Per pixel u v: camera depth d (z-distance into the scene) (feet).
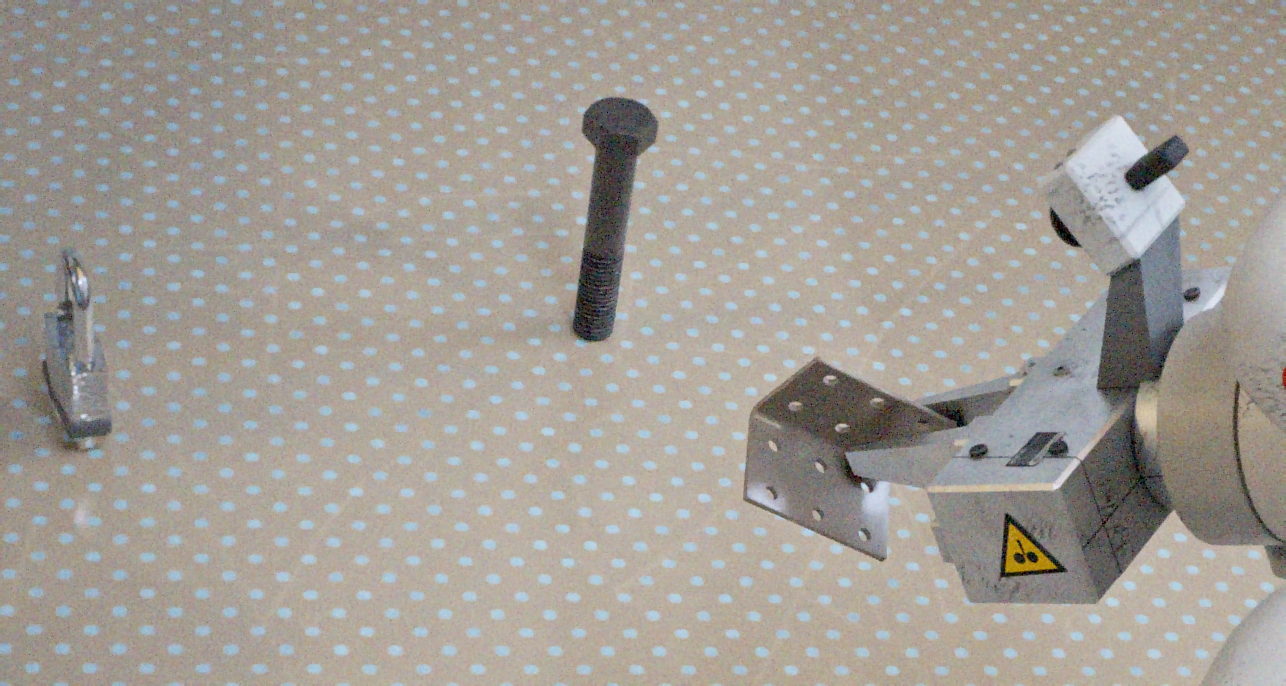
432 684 3.771
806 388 3.083
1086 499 2.801
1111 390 2.892
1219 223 4.927
